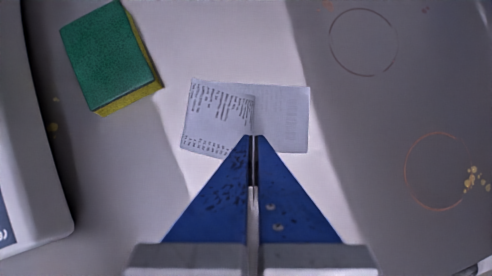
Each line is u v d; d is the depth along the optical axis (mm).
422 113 248
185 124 229
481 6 250
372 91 245
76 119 234
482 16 250
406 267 248
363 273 66
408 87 247
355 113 245
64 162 234
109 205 236
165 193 238
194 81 225
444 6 248
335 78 244
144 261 67
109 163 236
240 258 69
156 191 238
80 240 235
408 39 247
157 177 238
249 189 241
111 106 223
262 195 100
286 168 120
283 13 241
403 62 246
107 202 236
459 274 319
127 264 67
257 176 133
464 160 250
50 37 232
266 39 241
